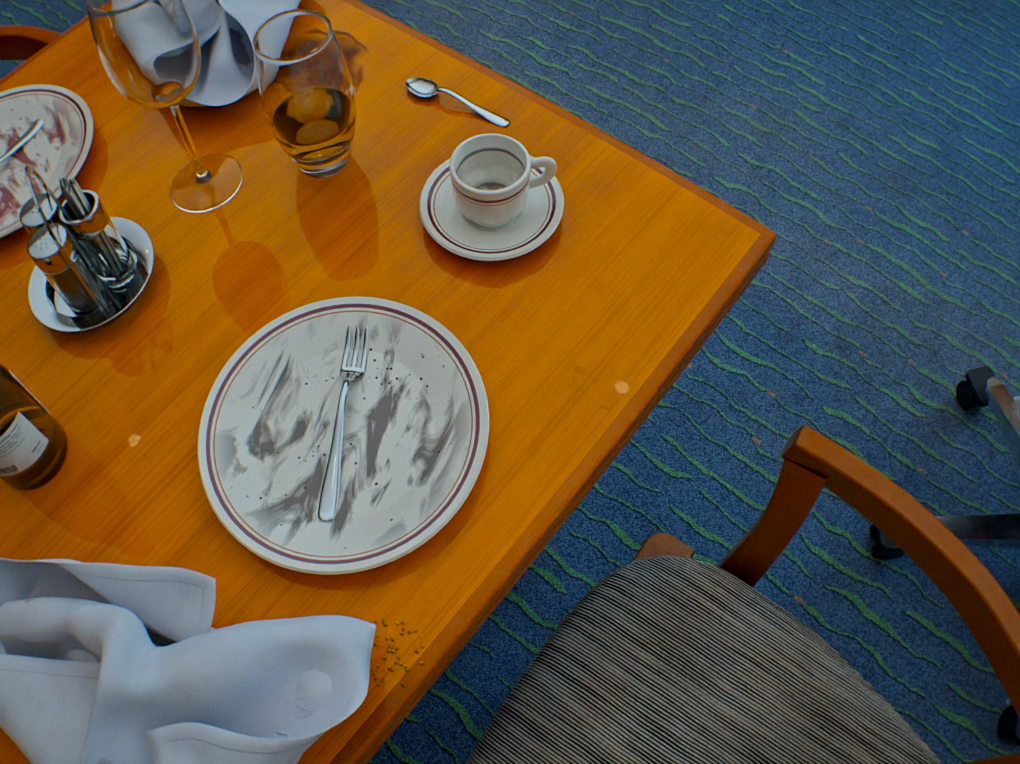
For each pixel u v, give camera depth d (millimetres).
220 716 446
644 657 747
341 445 557
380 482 551
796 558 1284
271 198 688
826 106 1782
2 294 651
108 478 566
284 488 551
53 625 449
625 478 1362
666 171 689
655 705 725
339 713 446
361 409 578
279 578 529
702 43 1891
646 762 701
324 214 676
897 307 1512
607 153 700
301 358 599
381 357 598
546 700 735
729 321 1505
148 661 432
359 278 643
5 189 701
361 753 476
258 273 649
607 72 1843
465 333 615
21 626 463
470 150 638
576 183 684
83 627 442
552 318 619
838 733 705
